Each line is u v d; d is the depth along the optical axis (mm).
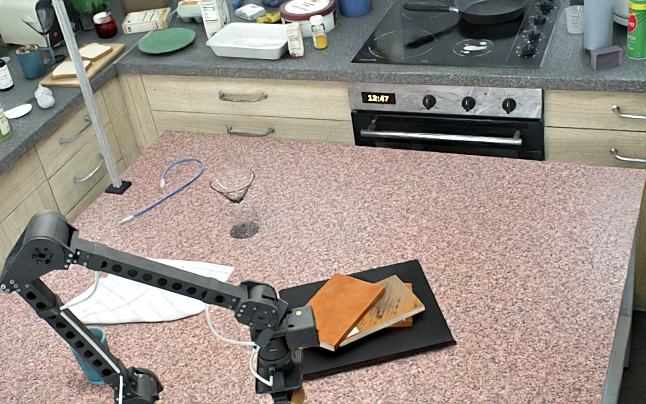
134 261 1527
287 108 2906
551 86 2494
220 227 2440
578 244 2161
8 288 1484
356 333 1964
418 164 2563
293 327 1622
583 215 2254
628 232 2172
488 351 1906
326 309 2023
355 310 2006
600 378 1799
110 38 3191
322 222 2391
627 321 2601
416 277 2140
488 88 2584
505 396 1795
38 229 1458
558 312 1975
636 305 2956
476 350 1914
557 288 2041
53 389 2001
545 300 2013
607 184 2350
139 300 2211
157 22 3176
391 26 2910
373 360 1911
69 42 2408
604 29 2495
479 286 2085
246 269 2267
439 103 2670
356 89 2744
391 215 2373
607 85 2434
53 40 3154
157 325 2134
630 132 2533
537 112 2574
